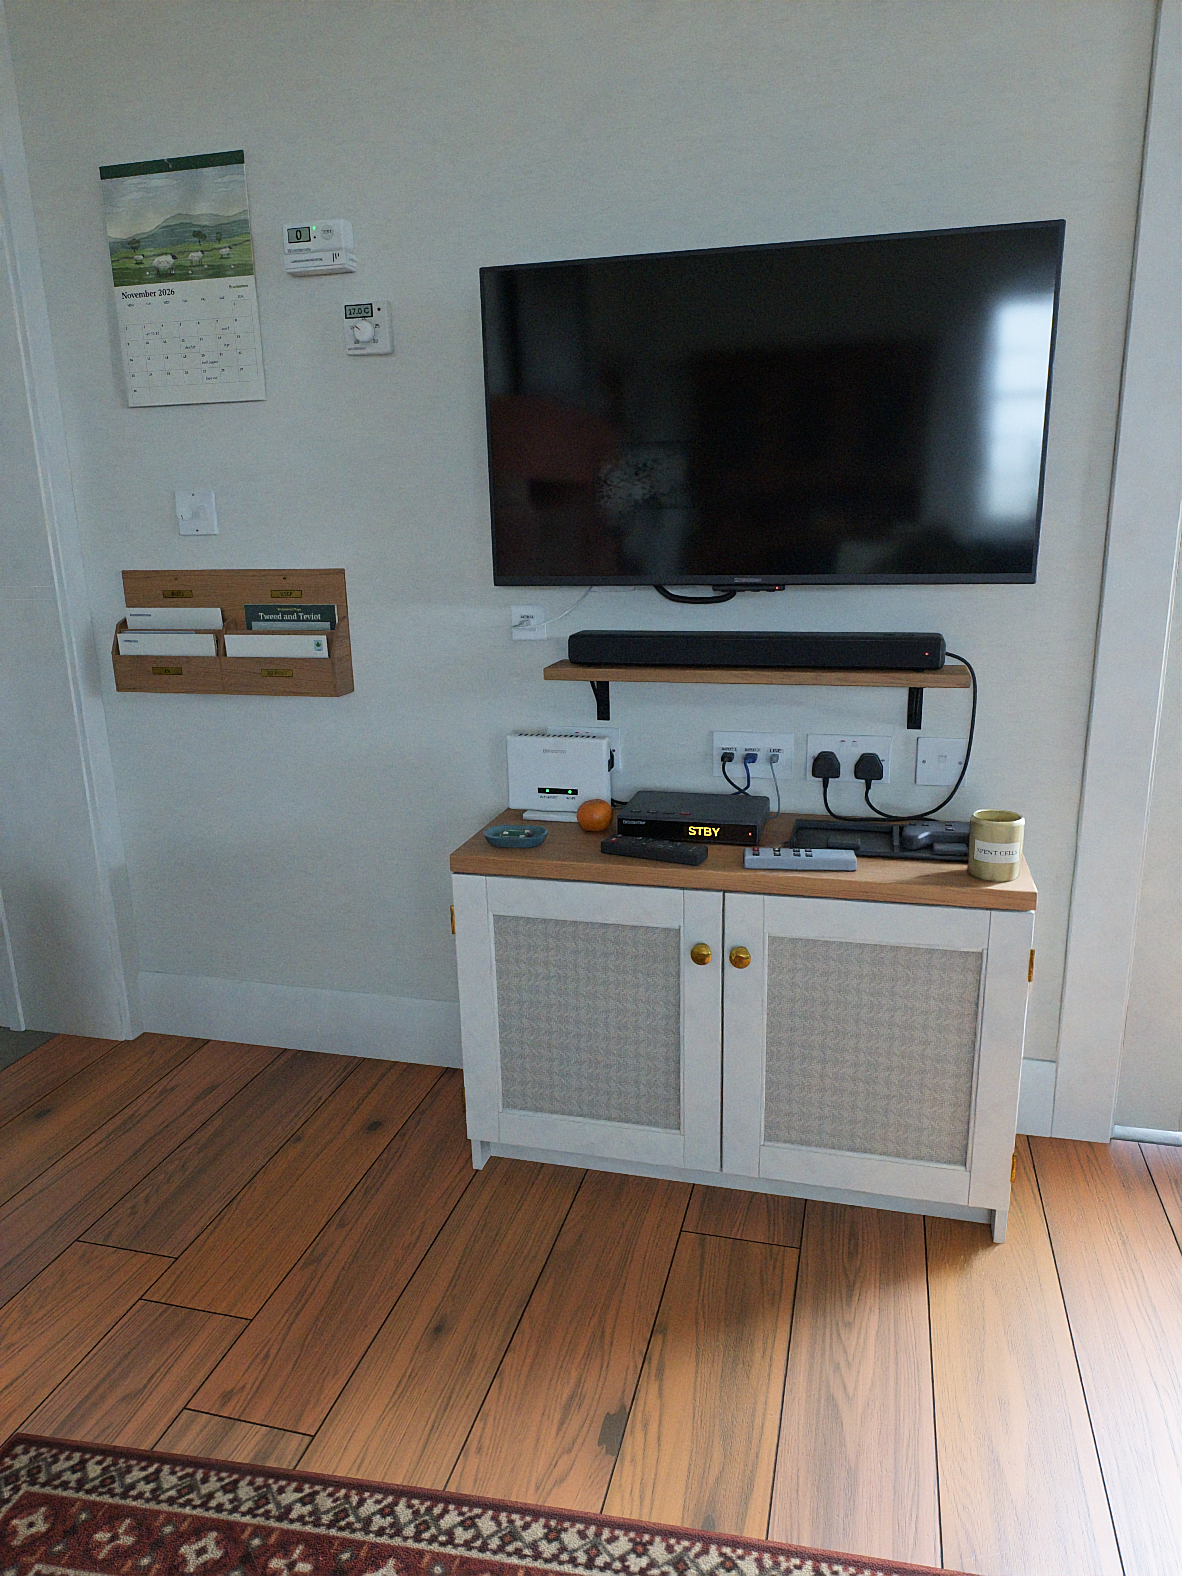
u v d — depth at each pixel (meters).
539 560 1.845
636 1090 1.775
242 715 2.201
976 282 1.572
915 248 1.581
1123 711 1.757
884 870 1.621
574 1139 1.820
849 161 1.673
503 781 2.090
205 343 2.006
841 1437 1.348
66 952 2.389
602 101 1.740
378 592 2.056
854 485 1.685
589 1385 1.436
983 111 1.611
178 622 2.139
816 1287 1.607
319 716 2.156
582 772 1.894
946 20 1.594
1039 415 1.595
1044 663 1.786
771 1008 1.677
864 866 1.641
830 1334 1.515
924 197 1.659
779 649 1.790
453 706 2.077
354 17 1.803
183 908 2.363
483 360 1.784
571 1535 1.220
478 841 1.808
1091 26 1.552
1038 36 1.571
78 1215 1.811
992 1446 1.330
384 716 2.120
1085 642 1.762
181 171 1.936
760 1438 1.349
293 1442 1.358
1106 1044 1.903
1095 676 1.756
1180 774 1.804
